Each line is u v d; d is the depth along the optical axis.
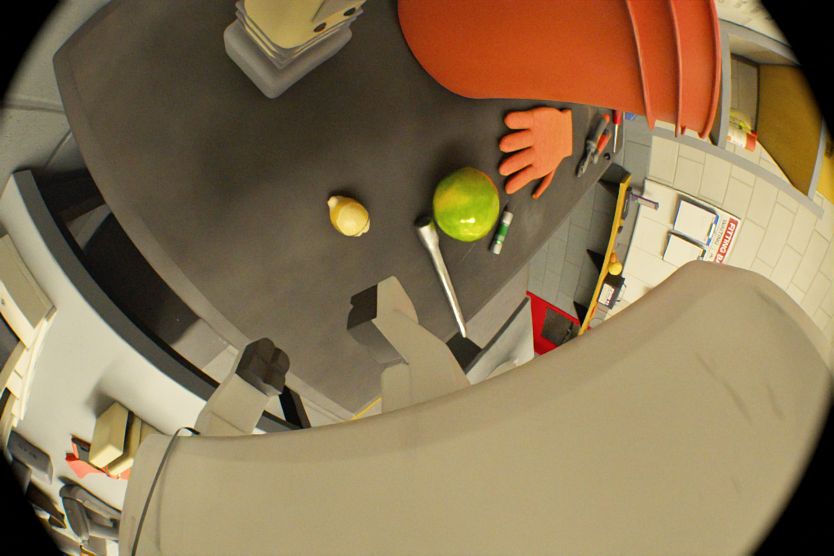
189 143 0.098
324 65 0.124
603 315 1.985
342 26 0.085
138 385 0.167
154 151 0.085
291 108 0.127
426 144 0.196
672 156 0.876
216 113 0.101
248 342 0.177
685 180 0.863
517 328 0.485
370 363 0.267
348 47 0.125
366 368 0.267
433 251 0.236
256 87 0.108
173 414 0.207
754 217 0.446
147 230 0.101
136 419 0.161
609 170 1.358
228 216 0.133
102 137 0.054
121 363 0.148
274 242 0.159
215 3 0.059
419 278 0.256
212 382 0.307
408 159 0.193
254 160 0.129
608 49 0.057
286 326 0.190
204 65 0.080
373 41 0.131
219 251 0.137
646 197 1.180
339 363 0.240
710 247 0.834
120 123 0.060
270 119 0.123
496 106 0.219
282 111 0.125
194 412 0.228
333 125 0.148
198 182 0.112
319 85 0.129
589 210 1.680
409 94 0.167
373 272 0.220
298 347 0.204
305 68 0.099
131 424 0.149
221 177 0.120
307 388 0.234
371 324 0.063
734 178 0.514
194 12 0.054
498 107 0.221
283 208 0.153
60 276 0.076
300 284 0.184
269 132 0.126
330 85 0.133
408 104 0.170
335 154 0.158
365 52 0.133
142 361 0.168
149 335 0.218
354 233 0.176
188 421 0.225
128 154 0.073
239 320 0.163
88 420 0.104
